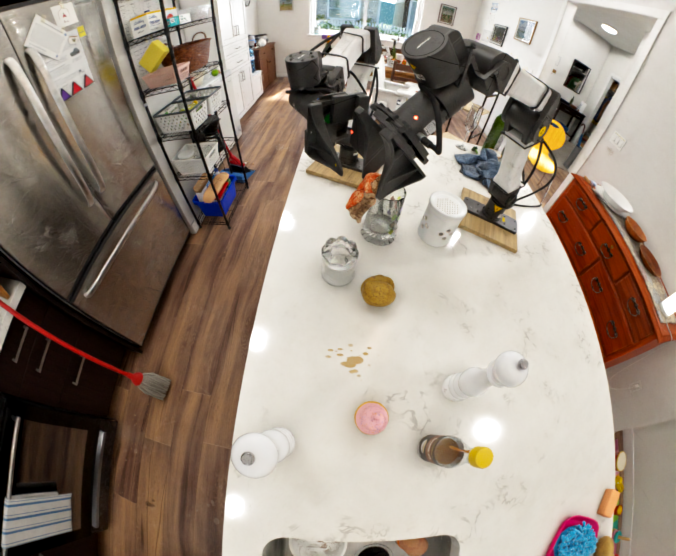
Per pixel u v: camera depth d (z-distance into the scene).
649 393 0.785
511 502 0.327
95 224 0.837
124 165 0.943
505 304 0.576
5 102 0.239
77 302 0.767
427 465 0.384
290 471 0.373
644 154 0.859
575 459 0.355
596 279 1.128
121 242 0.971
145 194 1.154
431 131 0.293
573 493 0.308
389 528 0.319
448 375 0.480
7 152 0.320
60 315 0.750
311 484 0.363
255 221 1.909
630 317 0.847
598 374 0.467
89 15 0.357
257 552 0.279
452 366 0.490
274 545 0.371
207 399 1.213
